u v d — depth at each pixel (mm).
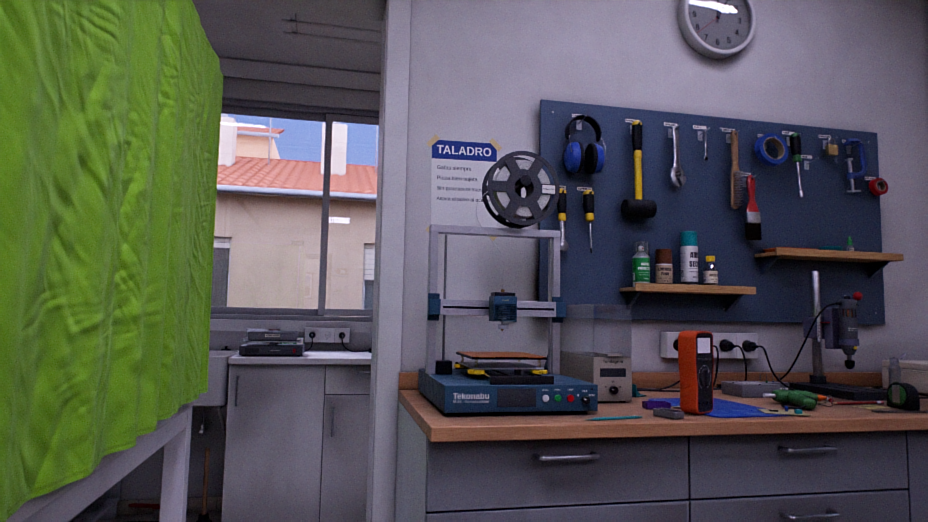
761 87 2127
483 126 1895
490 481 1245
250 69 3485
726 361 2008
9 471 570
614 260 1920
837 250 2001
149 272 992
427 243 1826
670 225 1972
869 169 2160
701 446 1353
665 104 2040
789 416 1409
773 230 2054
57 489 721
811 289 1967
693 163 2010
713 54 2065
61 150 669
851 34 2230
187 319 1295
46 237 639
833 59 2204
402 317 1792
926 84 2286
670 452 1336
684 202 1990
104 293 778
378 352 1760
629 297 1895
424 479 1241
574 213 1904
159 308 1020
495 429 1214
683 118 2016
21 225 560
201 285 1384
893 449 1460
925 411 1500
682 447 1343
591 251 1847
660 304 1941
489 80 1912
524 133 1923
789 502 1388
